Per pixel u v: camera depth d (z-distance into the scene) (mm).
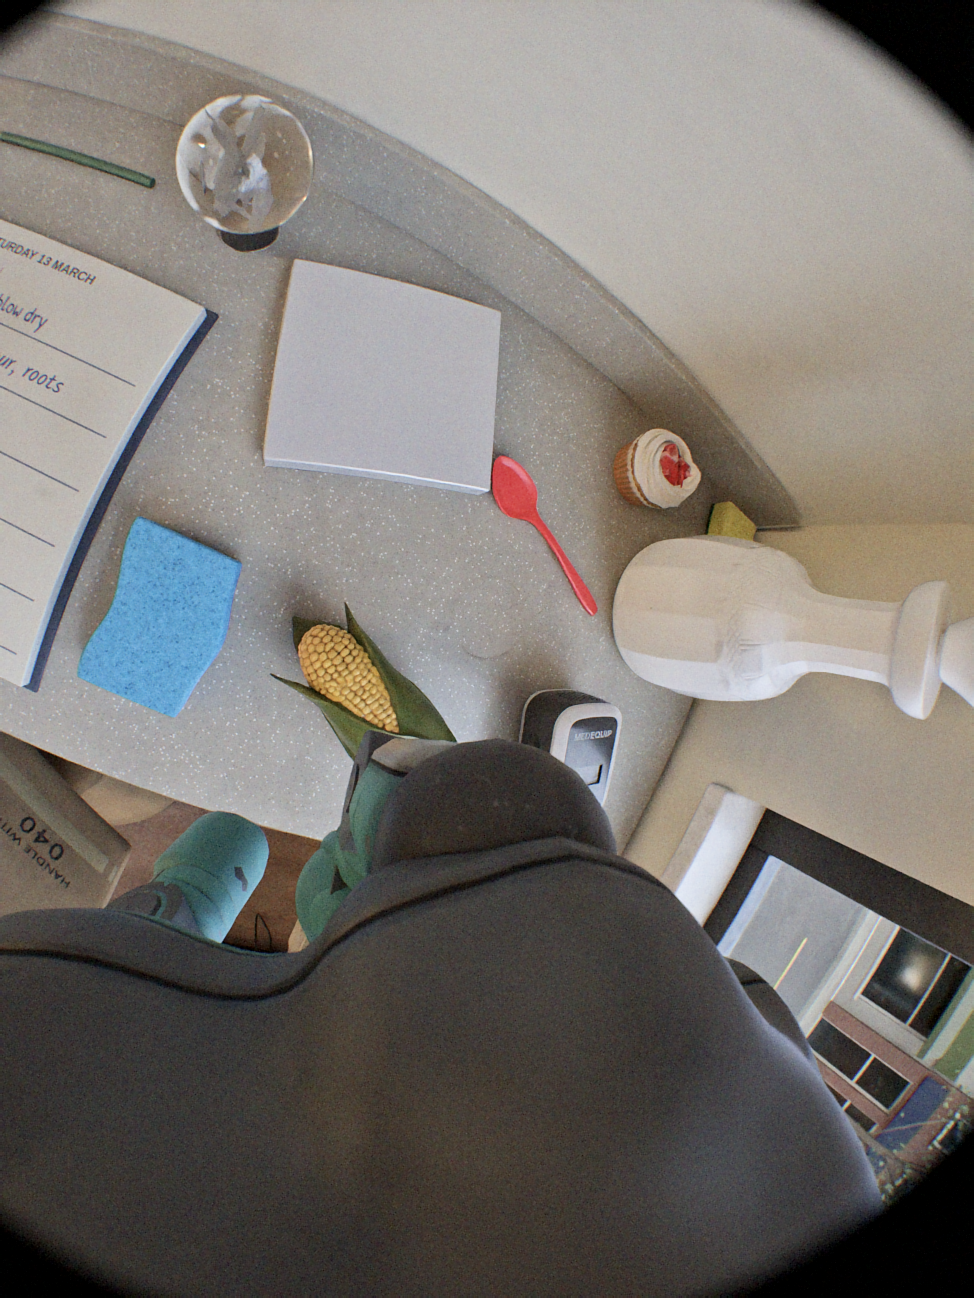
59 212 160
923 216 85
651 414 327
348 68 133
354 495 260
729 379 257
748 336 213
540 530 298
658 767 397
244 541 241
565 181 172
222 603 218
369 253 236
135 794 791
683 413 304
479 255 240
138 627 203
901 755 224
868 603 184
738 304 196
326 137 173
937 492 214
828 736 284
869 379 182
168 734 240
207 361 216
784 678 233
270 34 114
